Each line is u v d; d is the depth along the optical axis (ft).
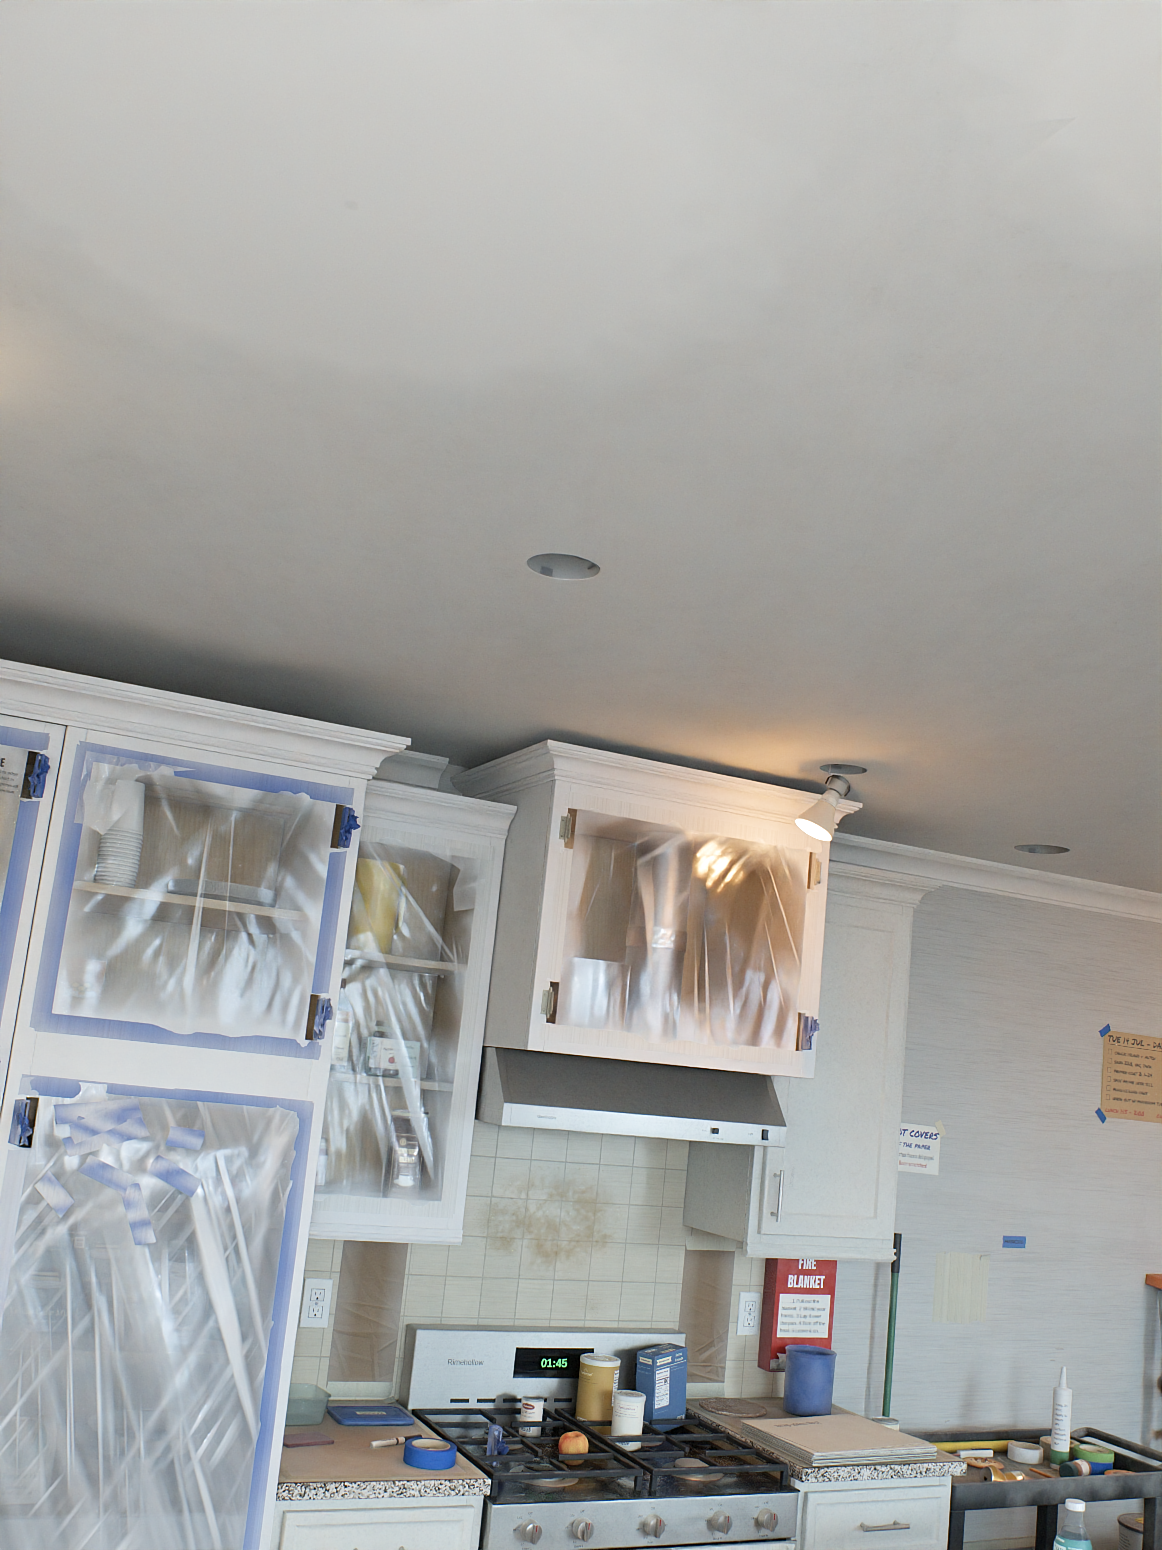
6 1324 8.347
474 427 5.622
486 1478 9.503
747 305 4.521
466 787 12.164
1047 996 14.874
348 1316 11.287
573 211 4.106
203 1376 8.562
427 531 6.816
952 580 6.744
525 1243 12.018
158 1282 8.562
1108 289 4.209
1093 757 9.819
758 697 9.172
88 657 9.904
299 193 4.148
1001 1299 14.092
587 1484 10.089
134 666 10.028
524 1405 11.271
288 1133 9.167
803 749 10.468
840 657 8.139
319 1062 9.377
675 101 3.584
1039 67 3.320
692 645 8.204
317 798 9.612
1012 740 9.589
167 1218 8.630
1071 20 3.159
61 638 9.466
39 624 9.171
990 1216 14.171
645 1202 12.546
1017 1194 14.354
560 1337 11.772
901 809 12.301
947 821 12.624
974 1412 13.770
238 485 6.470
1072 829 12.410
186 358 5.269
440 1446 9.840
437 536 6.869
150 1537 8.263
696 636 8.027
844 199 3.919
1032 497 5.726
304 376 5.325
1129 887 15.244
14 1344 8.339
